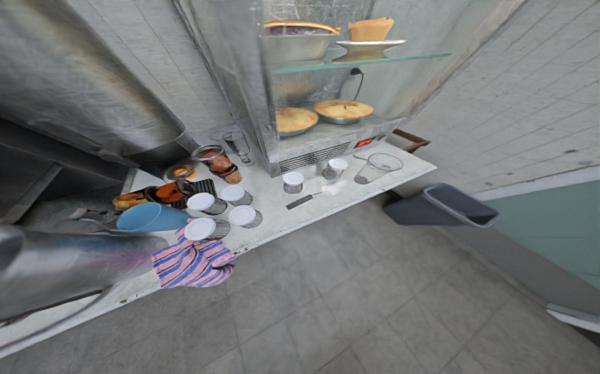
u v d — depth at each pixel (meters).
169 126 0.279
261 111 0.185
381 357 0.646
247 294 0.813
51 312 0.234
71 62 0.158
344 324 0.722
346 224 1.100
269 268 0.901
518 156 0.576
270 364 0.638
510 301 0.772
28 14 0.130
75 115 0.184
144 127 0.242
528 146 0.544
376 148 0.550
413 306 0.764
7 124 0.251
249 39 0.118
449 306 0.762
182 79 0.372
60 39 0.148
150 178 0.454
